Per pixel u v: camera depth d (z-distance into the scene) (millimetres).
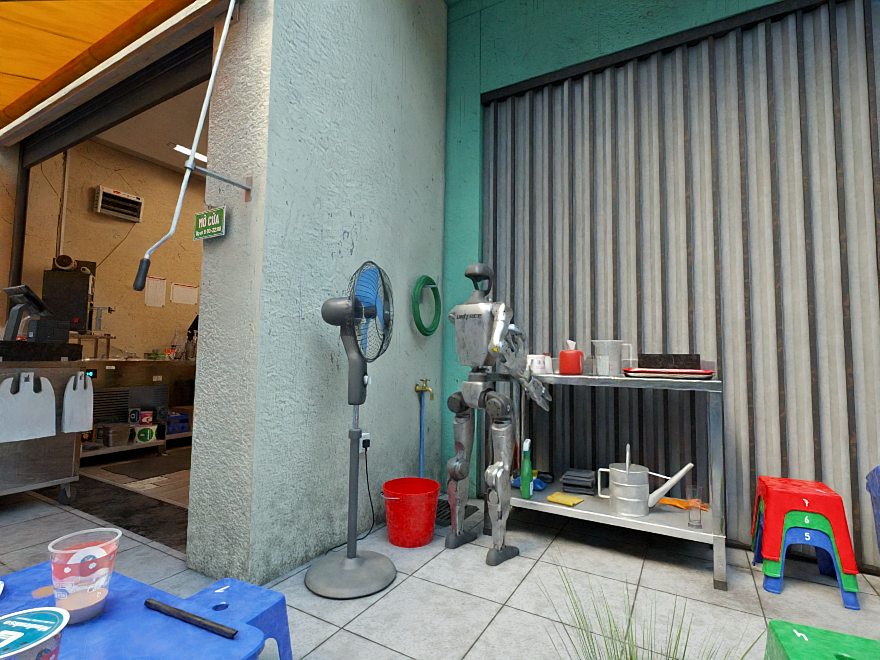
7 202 3454
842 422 1927
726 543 2087
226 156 1856
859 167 1964
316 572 1700
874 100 1934
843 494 1910
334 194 2050
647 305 2372
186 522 2275
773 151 2104
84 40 2258
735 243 2168
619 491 1935
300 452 1841
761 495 1822
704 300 2235
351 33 2178
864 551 1885
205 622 687
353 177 2169
